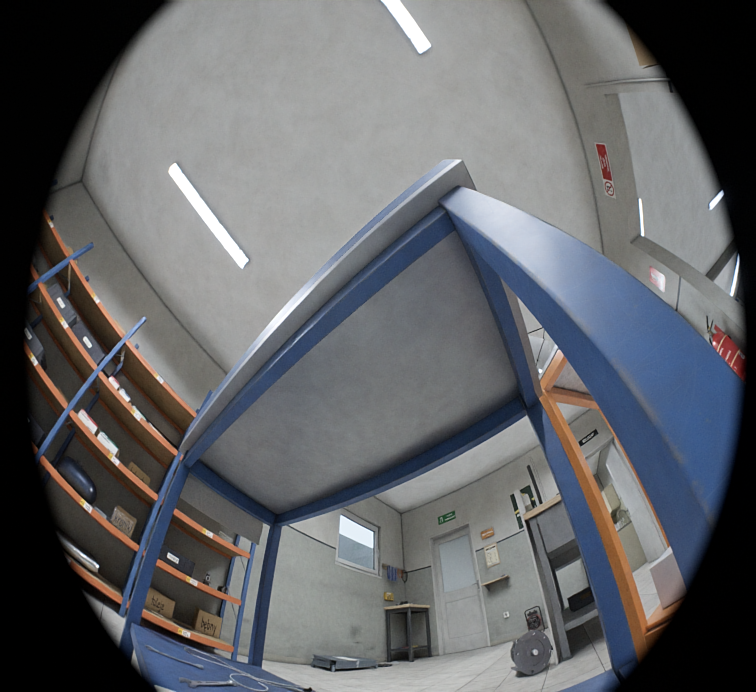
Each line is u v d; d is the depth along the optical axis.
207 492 0.888
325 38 1.279
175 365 2.309
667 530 0.051
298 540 2.789
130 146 1.370
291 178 1.892
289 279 2.383
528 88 1.445
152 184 1.663
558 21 0.885
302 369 0.613
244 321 2.602
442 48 1.343
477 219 0.262
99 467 1.125
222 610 1.497
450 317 0.548
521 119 1.608
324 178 1.917
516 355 0.532
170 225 1.935
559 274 0.135
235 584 1.806
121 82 0.944
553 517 1.316
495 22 1.155
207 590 1.261
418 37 1.249
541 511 1.391
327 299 0.518
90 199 1.460
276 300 2.494
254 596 1.897
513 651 0.960
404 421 0.720
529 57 1.283
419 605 3.253
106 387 1.238
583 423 3.614
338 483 0.904
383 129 1.725
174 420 2.000
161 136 1.438
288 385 0.640
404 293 0.517
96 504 0.972
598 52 0.787
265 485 0.935
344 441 0.764
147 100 1.186
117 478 1.237
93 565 0.618
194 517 1.813
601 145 1.381
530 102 1.511
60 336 0.946
